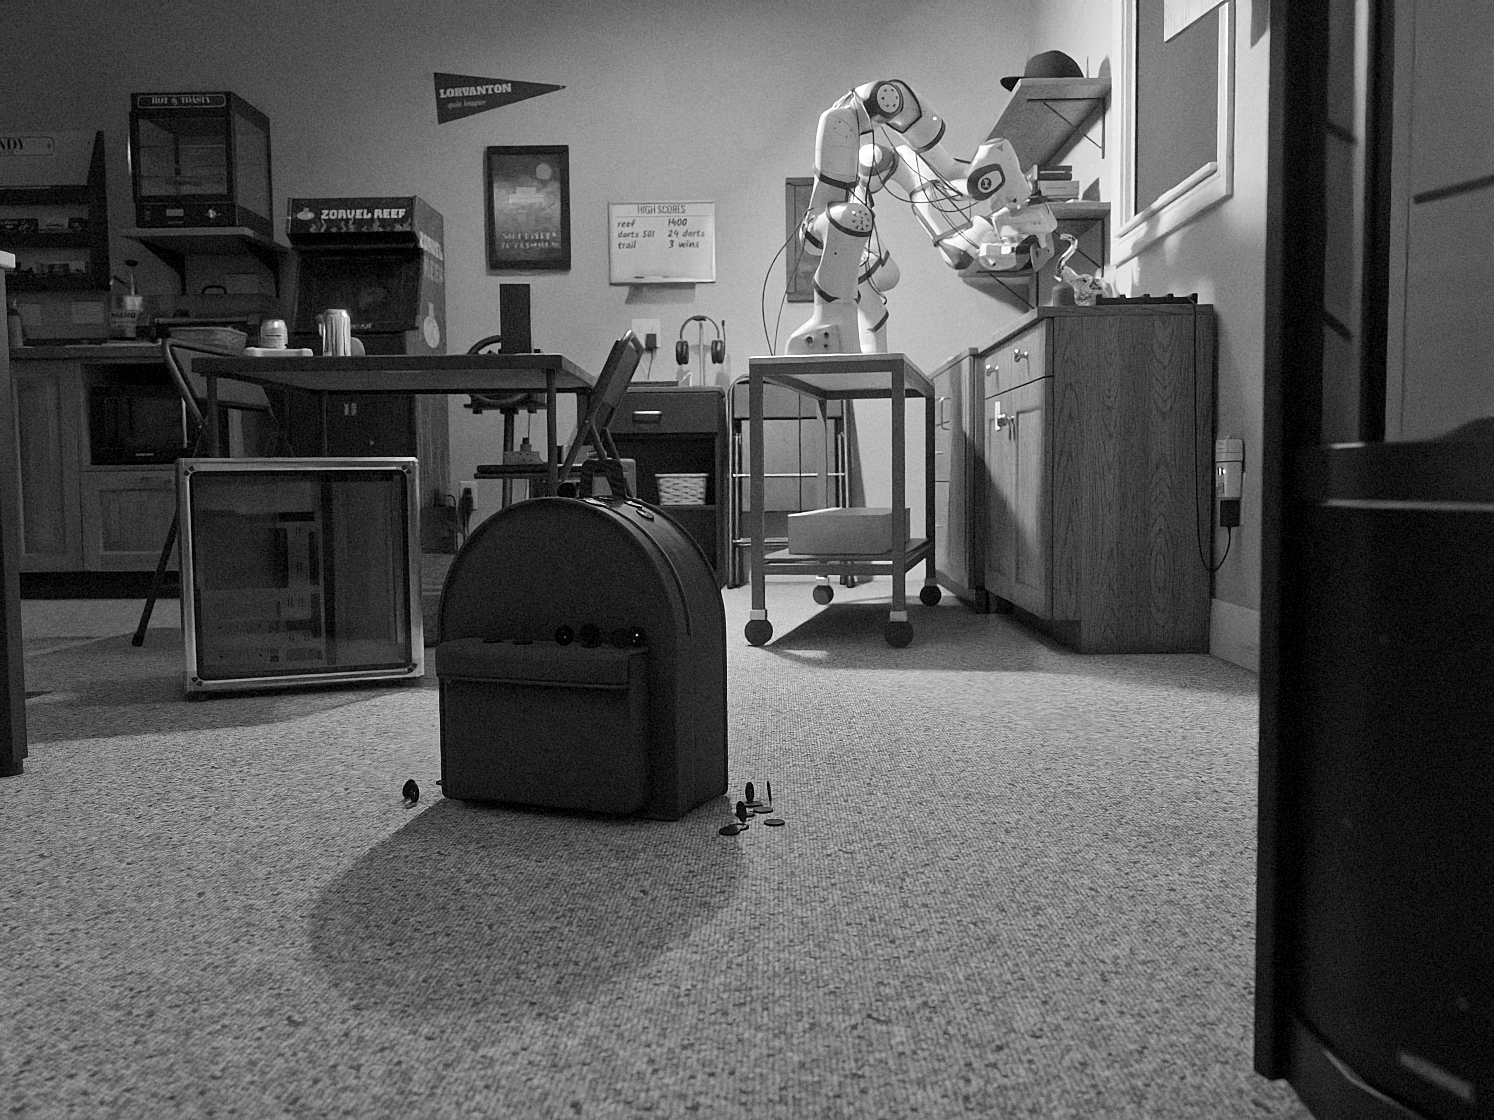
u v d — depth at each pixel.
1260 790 0.834
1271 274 0.809
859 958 1.124
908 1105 0.860
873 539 3.303
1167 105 3.438
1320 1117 0.776
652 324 5.204
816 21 5.120
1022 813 1.601
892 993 1.047
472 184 5.186
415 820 1.599
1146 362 2.969
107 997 1.056
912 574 5.242
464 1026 0.992
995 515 3.674
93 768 1.914
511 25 5.142
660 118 5.155
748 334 5.205
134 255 5.228
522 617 1.640
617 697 1.547
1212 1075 0.898
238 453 4.709
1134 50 3.704
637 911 1.253
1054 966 1.101
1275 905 0.827
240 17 5.159
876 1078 0.899
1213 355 3.010
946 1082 0.892
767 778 1.803
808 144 5.152
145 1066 0.930
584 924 1.217
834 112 3.258
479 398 4.637
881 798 1.684
